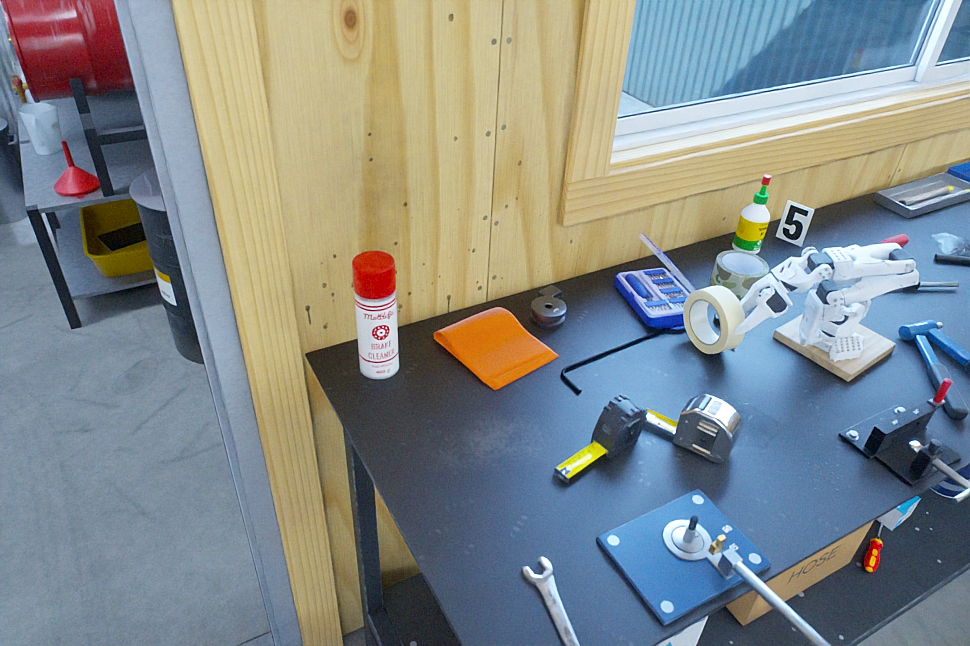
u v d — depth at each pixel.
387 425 1.077
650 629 0.831
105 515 2.021
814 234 1.618
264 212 1.022
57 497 2.063
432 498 0.970
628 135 1.405
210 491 2.105
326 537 1.488
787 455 1.064
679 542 0.917
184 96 0.902
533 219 1.310
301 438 1.299
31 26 2.261
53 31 2.287
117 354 2.579
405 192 1.143
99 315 2.758
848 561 1.733
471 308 1.329
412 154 1.111
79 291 2.677
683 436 1.053
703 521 0.950
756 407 1.146
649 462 1.040
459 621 0.829
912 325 1.300
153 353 2.592
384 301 1.073
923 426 1.103
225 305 1.094
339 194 1.087
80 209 2.942
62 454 2.193
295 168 1.029
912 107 1.693
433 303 1.302
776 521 0.965
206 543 1.962
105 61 2.386
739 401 1.155
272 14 0.901
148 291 2.899
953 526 1.849
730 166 1.472
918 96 1.717
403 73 1.030
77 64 2.352
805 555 0.923
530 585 0.871
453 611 0.839
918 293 1.439
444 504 0.963
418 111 1.075
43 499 2.055
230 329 1.121
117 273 2.753
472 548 0.909
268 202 1.017
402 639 1.538
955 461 1.066
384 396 1.127
